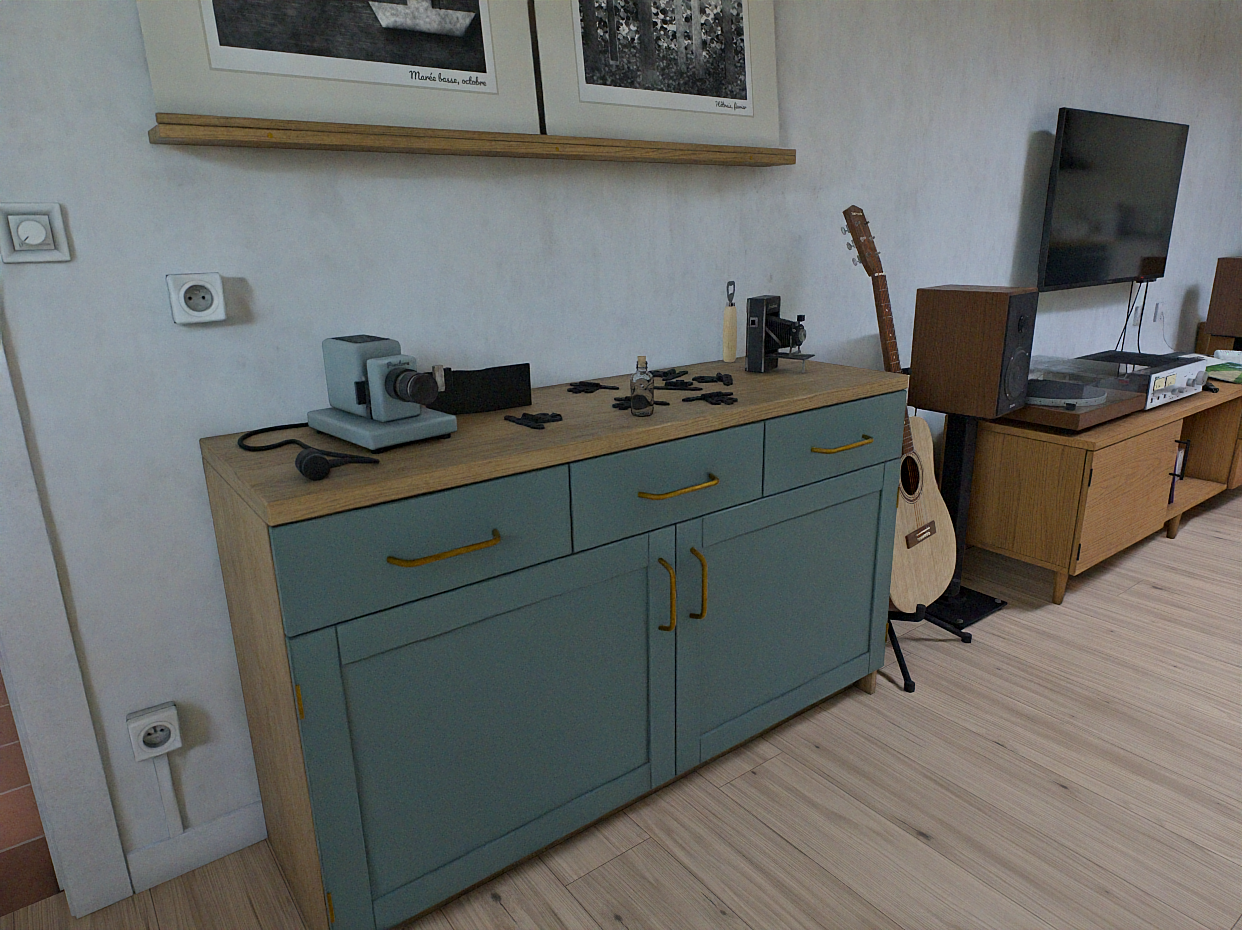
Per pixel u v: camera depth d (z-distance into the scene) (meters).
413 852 1.219
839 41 1.975
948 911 1.329
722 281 1.917
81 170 1.141
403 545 1.091
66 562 1.234
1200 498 2.804
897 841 1.481
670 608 1.383
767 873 1.414
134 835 1.383
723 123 1.750
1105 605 2.365
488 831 1.298
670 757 1.517
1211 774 1.642
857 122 2.077
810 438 1.560
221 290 1.243
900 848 1.464
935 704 1.898
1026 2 2.402
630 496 1.316
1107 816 1.532
